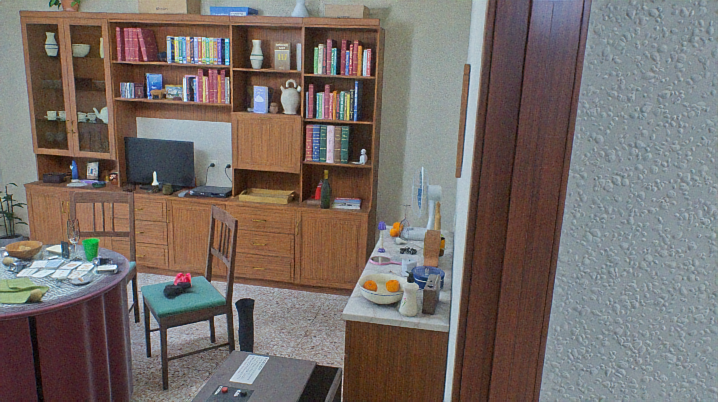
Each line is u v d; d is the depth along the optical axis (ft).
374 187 14.185
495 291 2.467
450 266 8.988
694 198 2.672
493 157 2.337
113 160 16.083
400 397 7.261
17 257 9.060
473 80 5.324
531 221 2.367
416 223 14.818
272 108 13.973
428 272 8.077
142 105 15.520
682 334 2.829
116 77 14.602
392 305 7.381
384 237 10.431
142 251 14.900
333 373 6.123
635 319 2.857
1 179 16.953
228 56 13.929
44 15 14.363
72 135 15.010
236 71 14.064
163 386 9.836
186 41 14.050
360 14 13.065
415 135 14.295
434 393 7.154
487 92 2.303
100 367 8.337
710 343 2.812
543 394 3.045
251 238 14.199
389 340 7.106
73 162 15.592
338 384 5.939
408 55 13.878
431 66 13.833
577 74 2.220
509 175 2.341
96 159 16.181
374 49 13.971
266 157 14.098
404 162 14.508
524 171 2.287
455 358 2.610
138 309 12.242
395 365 7.170
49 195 15.101
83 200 11.646
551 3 2.126
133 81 15.375
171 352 11.111
